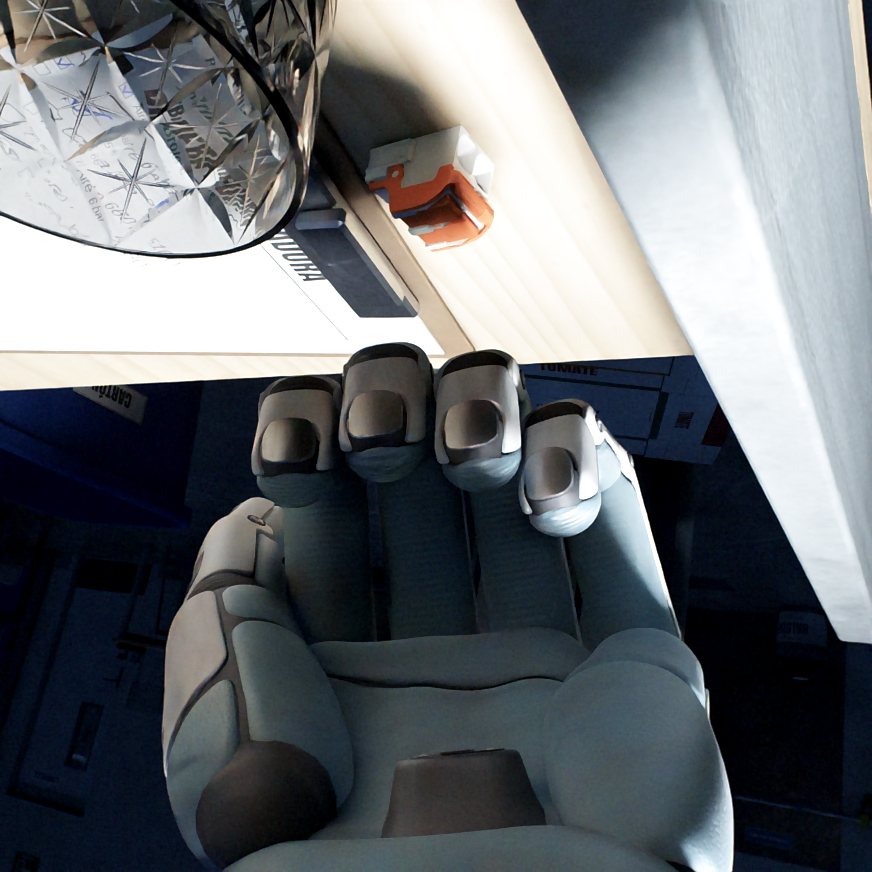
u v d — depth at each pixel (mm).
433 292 382
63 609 8042
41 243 401
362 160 307
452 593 172
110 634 7709
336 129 294
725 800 109
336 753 120
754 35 102
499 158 293
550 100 263
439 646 156
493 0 232
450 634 170
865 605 272
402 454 140
